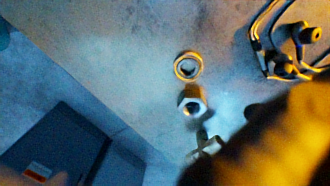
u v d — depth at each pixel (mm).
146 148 1830
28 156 1114
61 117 1434
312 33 112
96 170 1522
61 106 1487
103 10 136
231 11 126
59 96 1496
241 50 143
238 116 188
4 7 144
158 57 156
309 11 120
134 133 1694
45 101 1559
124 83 179
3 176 971
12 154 1051
